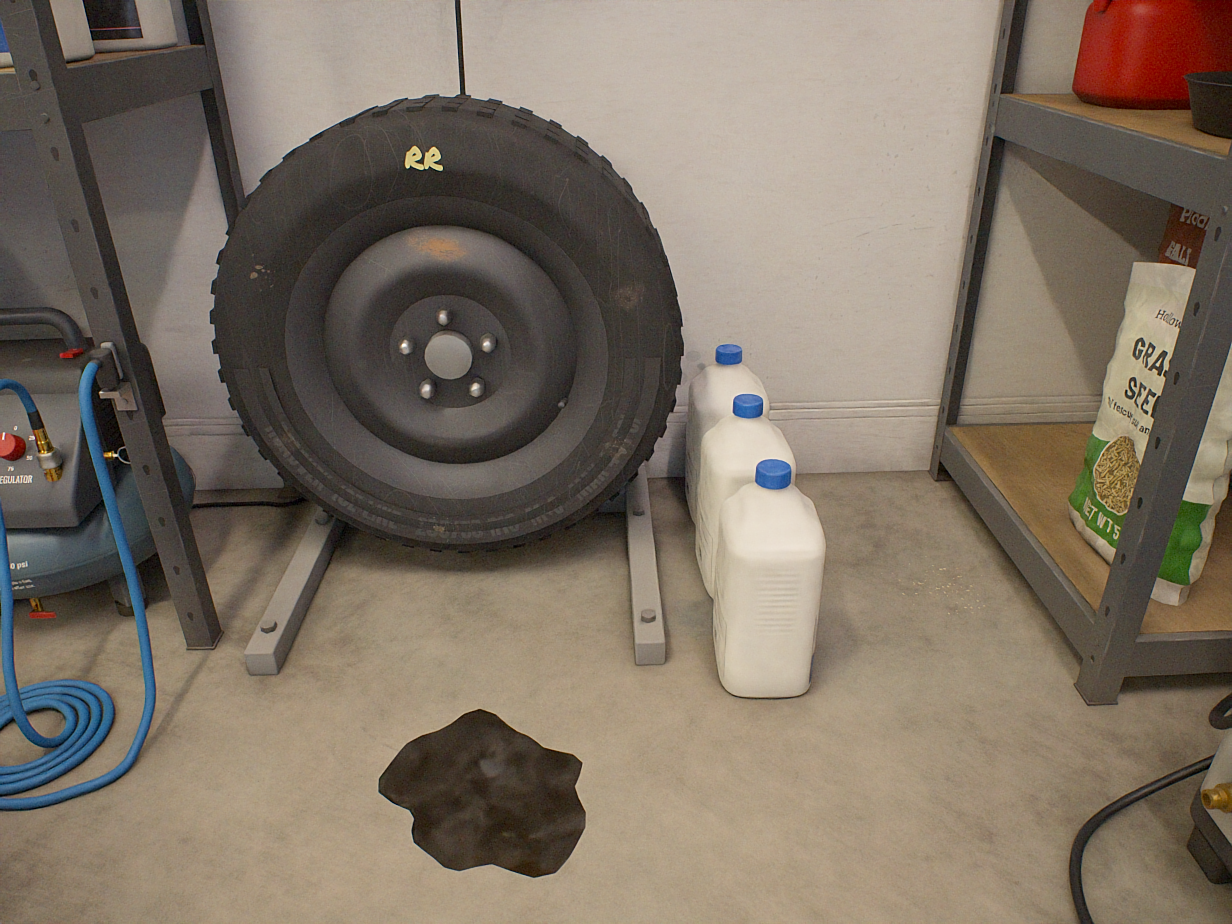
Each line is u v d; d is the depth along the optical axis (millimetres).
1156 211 1471
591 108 1375
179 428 1599
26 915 885
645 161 1414
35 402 1185
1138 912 871
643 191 1436
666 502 1589
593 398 1239
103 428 1237
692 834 967
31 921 879
